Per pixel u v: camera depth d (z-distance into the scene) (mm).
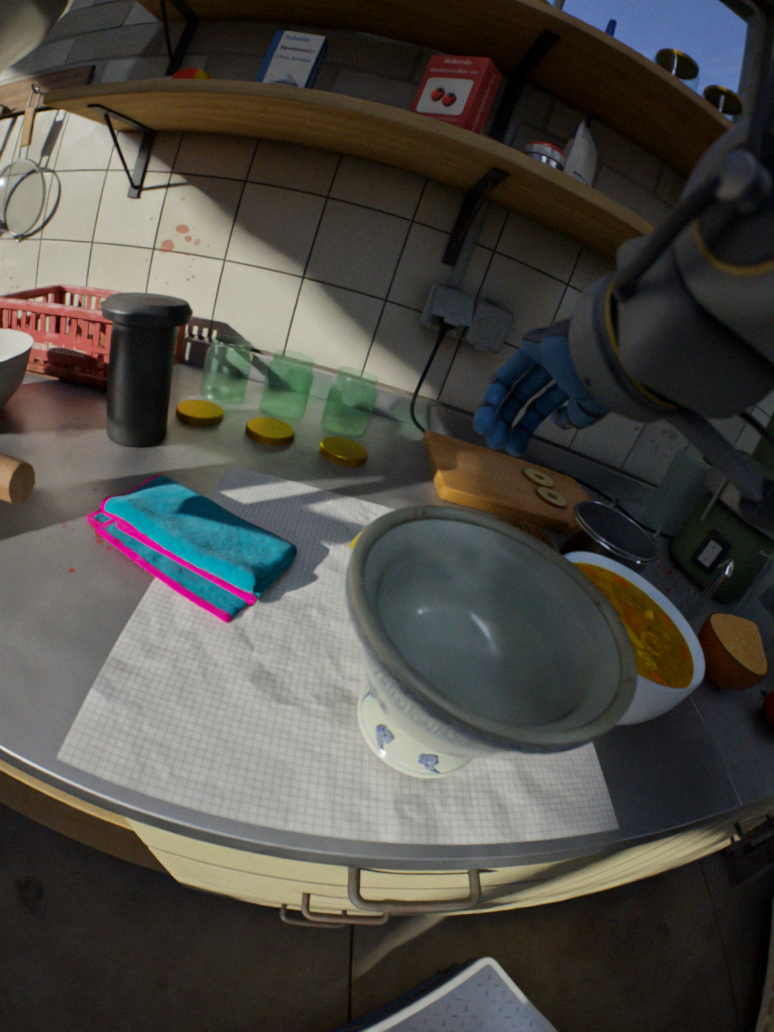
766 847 844
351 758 219
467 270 650
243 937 542
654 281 101
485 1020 362
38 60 324
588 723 143
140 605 259
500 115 489
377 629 155
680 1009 348
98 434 418
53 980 262
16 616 206
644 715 238
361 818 188
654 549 462
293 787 193
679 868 823
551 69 379
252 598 290
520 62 388
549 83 423
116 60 384
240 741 206
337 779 205
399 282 664
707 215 70
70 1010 218
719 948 509
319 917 353
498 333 658
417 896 386
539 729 142
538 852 187
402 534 233
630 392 137
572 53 316
